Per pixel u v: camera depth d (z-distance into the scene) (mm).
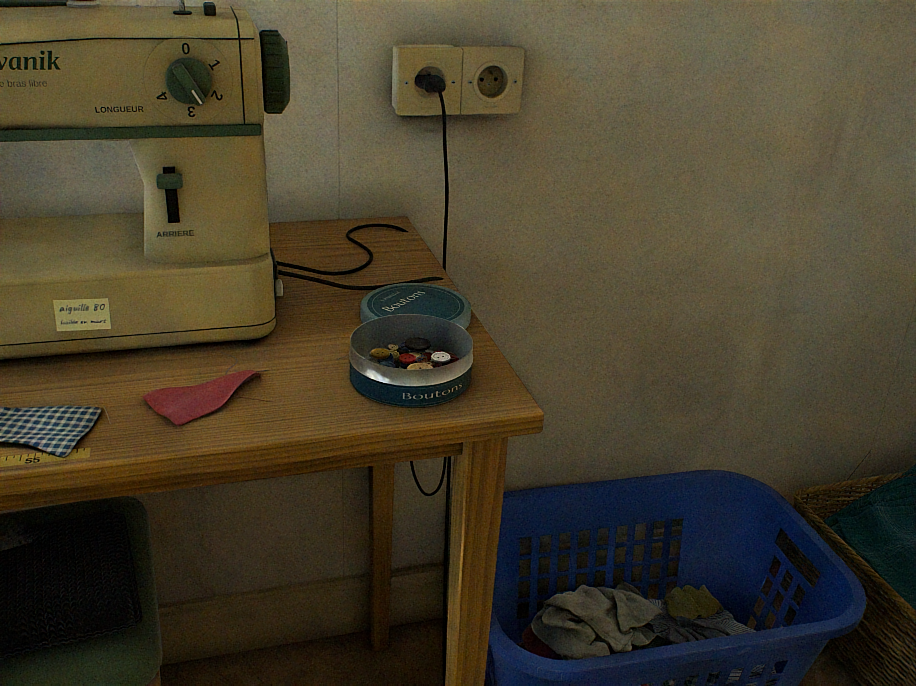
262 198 838
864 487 1644
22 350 808
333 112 1159
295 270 1043
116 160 1114
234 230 834
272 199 1189
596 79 1235
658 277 1409
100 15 760
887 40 1330
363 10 1114
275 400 784
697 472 1545
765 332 1516
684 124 1302
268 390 799
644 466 1578
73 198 1121
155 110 773
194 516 1375
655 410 1528
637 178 1321
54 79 742
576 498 1489
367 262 1063
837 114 1364
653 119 1285
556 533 1502
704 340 1489
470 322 940
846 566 1344
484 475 837
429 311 927
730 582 1570
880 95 1369
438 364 828
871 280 1528
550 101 1232
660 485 1521
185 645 1463
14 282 782
